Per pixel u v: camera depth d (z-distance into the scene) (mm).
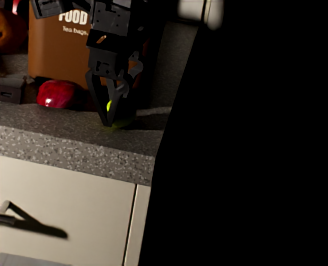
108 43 985
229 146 1855
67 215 1074
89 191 1059
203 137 1829
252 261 1932
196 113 1629
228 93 1818
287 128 1822
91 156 1011
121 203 1057
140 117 1107
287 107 1808
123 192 1052
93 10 1015
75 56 1143
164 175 1327
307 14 1741
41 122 1044
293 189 1863
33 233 1089
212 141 1857
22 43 1318
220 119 1839
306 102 1798
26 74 1193
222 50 1763
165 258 1736
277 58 1778
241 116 1830
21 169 1064
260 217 1895
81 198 1063
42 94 1084
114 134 1043
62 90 1076
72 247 1087
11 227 1092
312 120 1808
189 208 1886
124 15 1007
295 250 1907
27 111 1069
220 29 1572
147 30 1050
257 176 1866
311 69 1774
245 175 1870
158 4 1107
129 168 1008
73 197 1065
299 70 1779
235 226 1911
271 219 1893
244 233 1913
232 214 1903
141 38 1018
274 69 1787
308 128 1815
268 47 1774
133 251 1075
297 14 1744
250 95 1812
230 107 1827
